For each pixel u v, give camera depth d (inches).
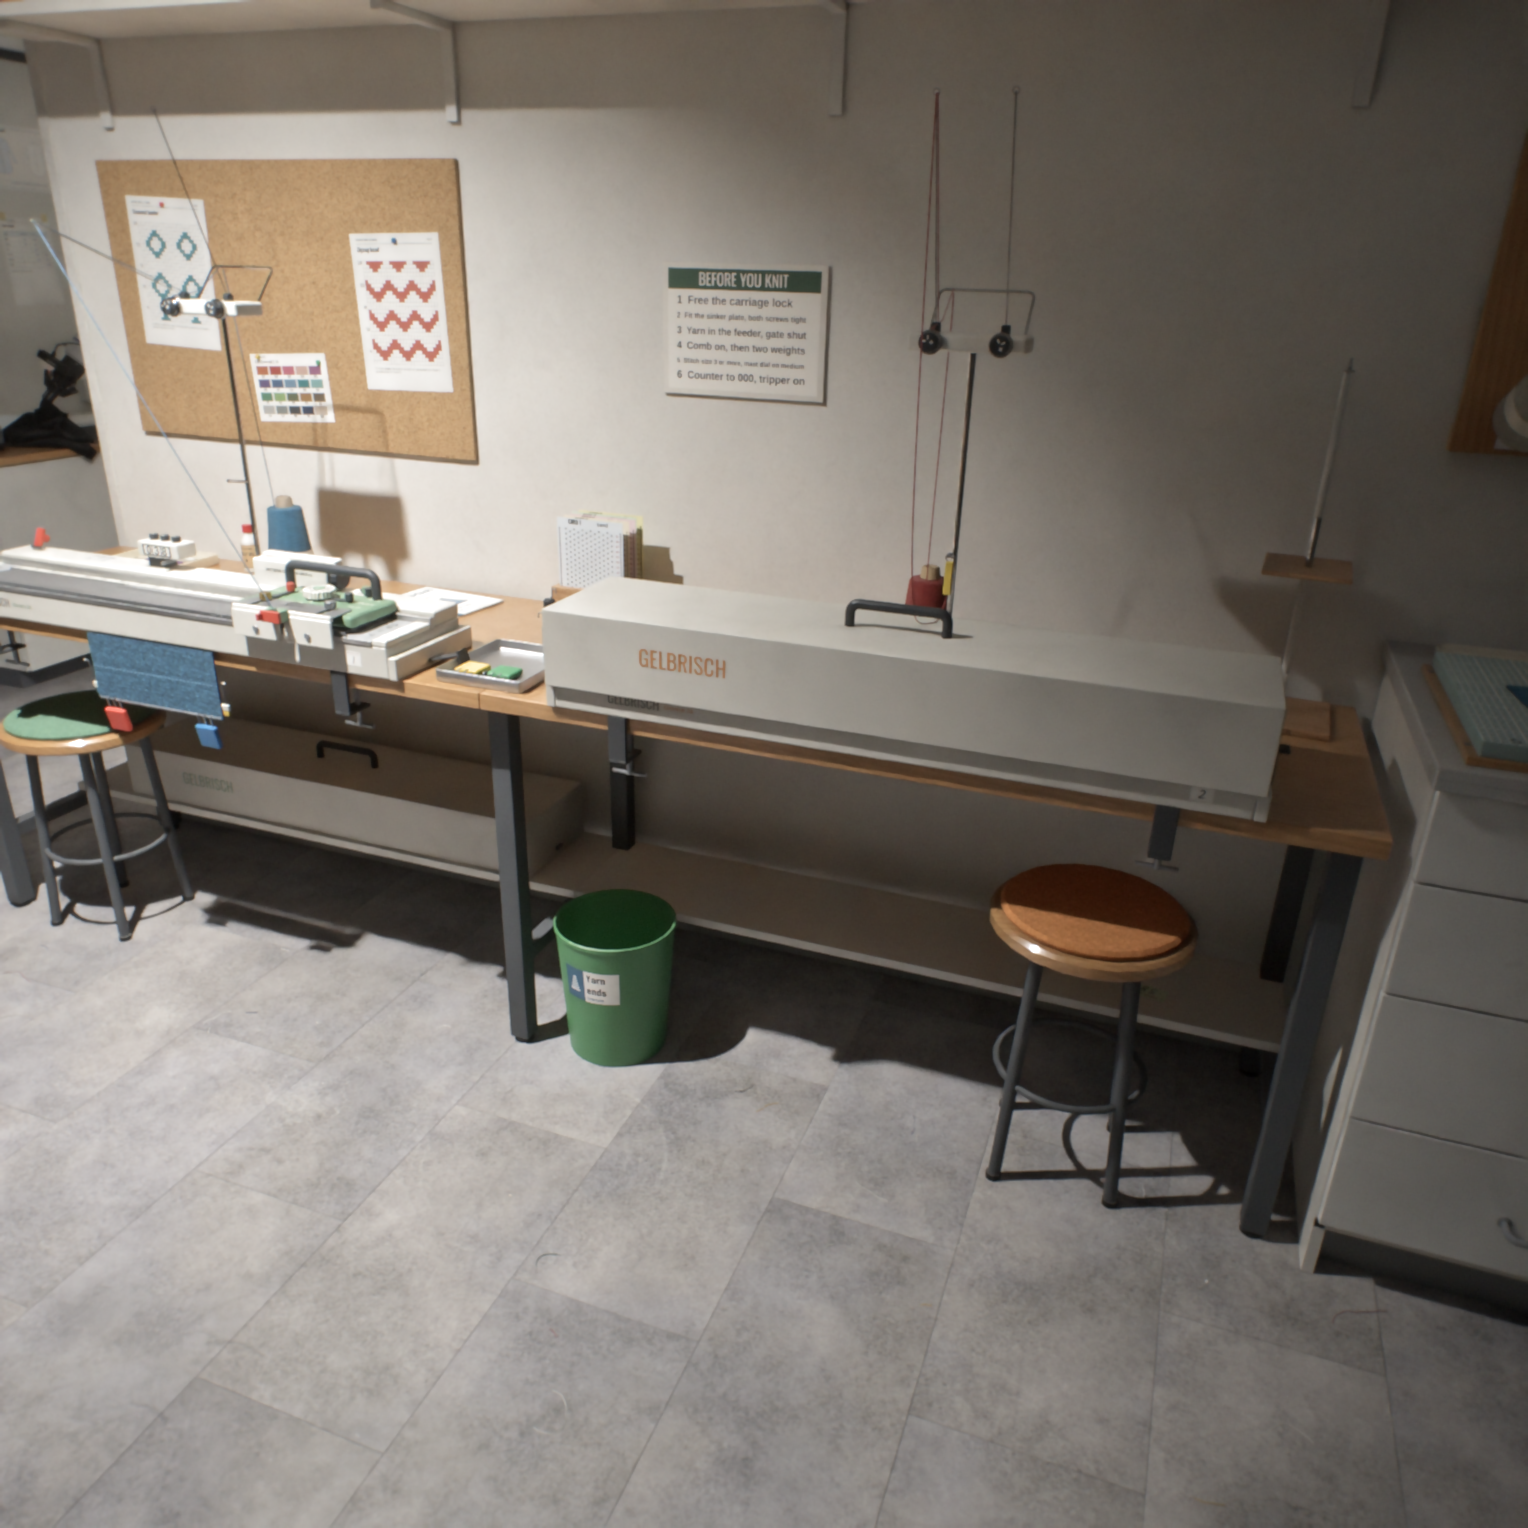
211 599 85.53
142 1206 73.45
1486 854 57.89
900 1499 57.15
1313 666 79.07
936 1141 80.84
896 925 90.75
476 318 91.51
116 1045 88.29
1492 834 57.46
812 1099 84.60
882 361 81.81
